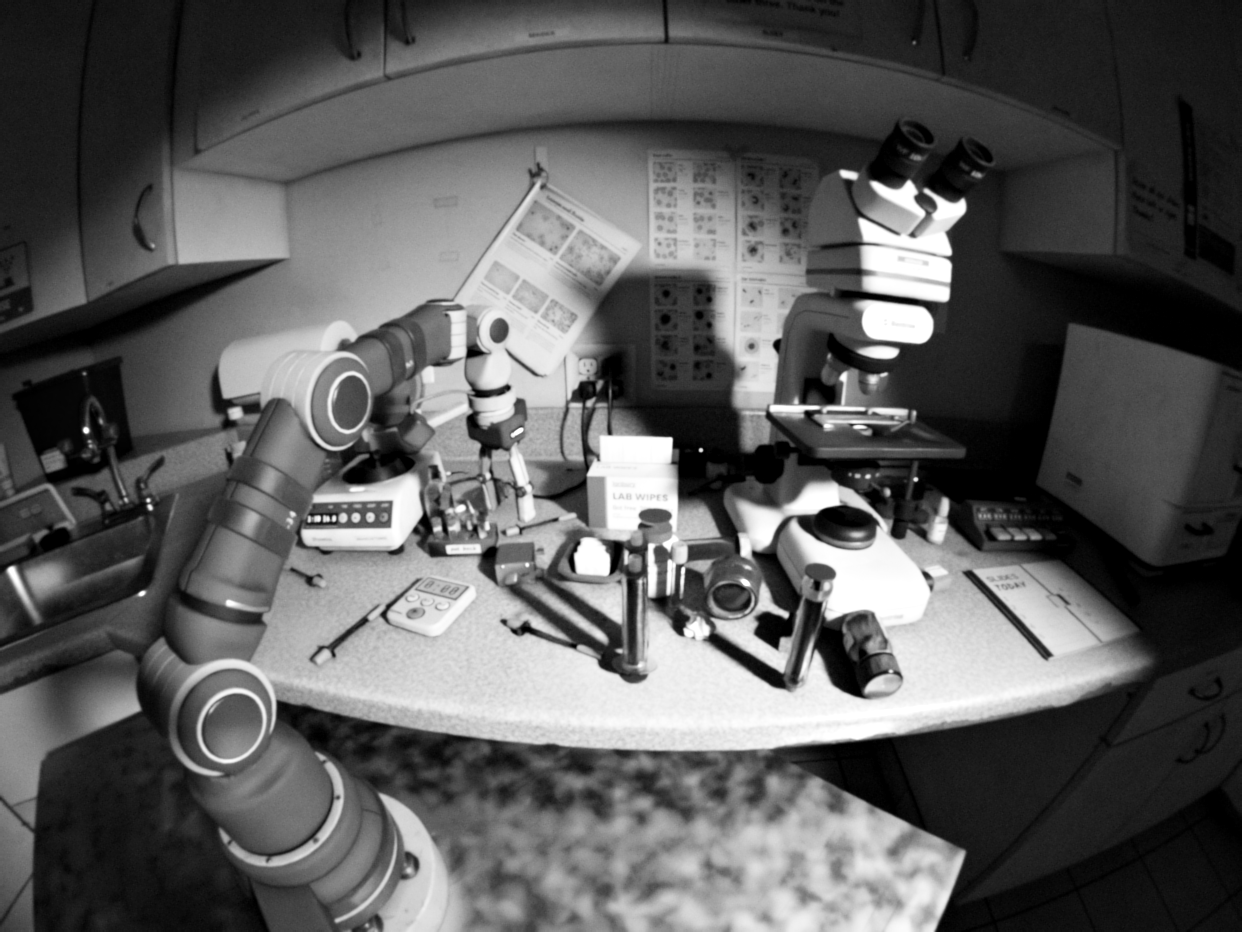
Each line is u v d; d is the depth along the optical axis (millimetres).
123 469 788
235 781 191
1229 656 351
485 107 577
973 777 749
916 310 381
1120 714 424
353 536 587
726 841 364
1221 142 249
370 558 613
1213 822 550
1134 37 234
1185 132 275
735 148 690
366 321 865
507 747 470
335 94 431
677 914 304
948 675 382
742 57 423
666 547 508
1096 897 591
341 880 227
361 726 482
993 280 724
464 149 718
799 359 562
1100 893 595
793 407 526
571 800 412
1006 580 495
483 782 428
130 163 437
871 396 855
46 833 232
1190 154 289
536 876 338
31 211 386
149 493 777
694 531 665
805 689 393
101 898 206
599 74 490
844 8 341
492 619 500
